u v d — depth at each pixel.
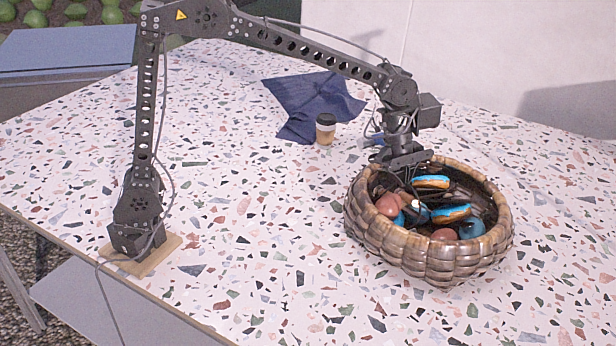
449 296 0.895
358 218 0.938
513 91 1.620
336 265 0.950
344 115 1.496
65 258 2.073
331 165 1.257
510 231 0.916
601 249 1.027
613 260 0.999
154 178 0.846
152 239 0.876
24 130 1.333
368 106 1.568
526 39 1.507
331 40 1.874
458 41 1.622
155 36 0.672
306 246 0.992
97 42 2.021
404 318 0.847
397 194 1.014
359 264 0.956
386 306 0.868
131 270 0.890
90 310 1.586
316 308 0.857
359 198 0.964
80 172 1.175
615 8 1.337
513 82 1.603
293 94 1.613
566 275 0.955
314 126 1.410
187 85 1.639
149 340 1.501
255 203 1.105
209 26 0.661
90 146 1.278
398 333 0.819
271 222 1.051
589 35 1.409
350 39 1.829
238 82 1.680
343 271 0.937
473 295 0.900
